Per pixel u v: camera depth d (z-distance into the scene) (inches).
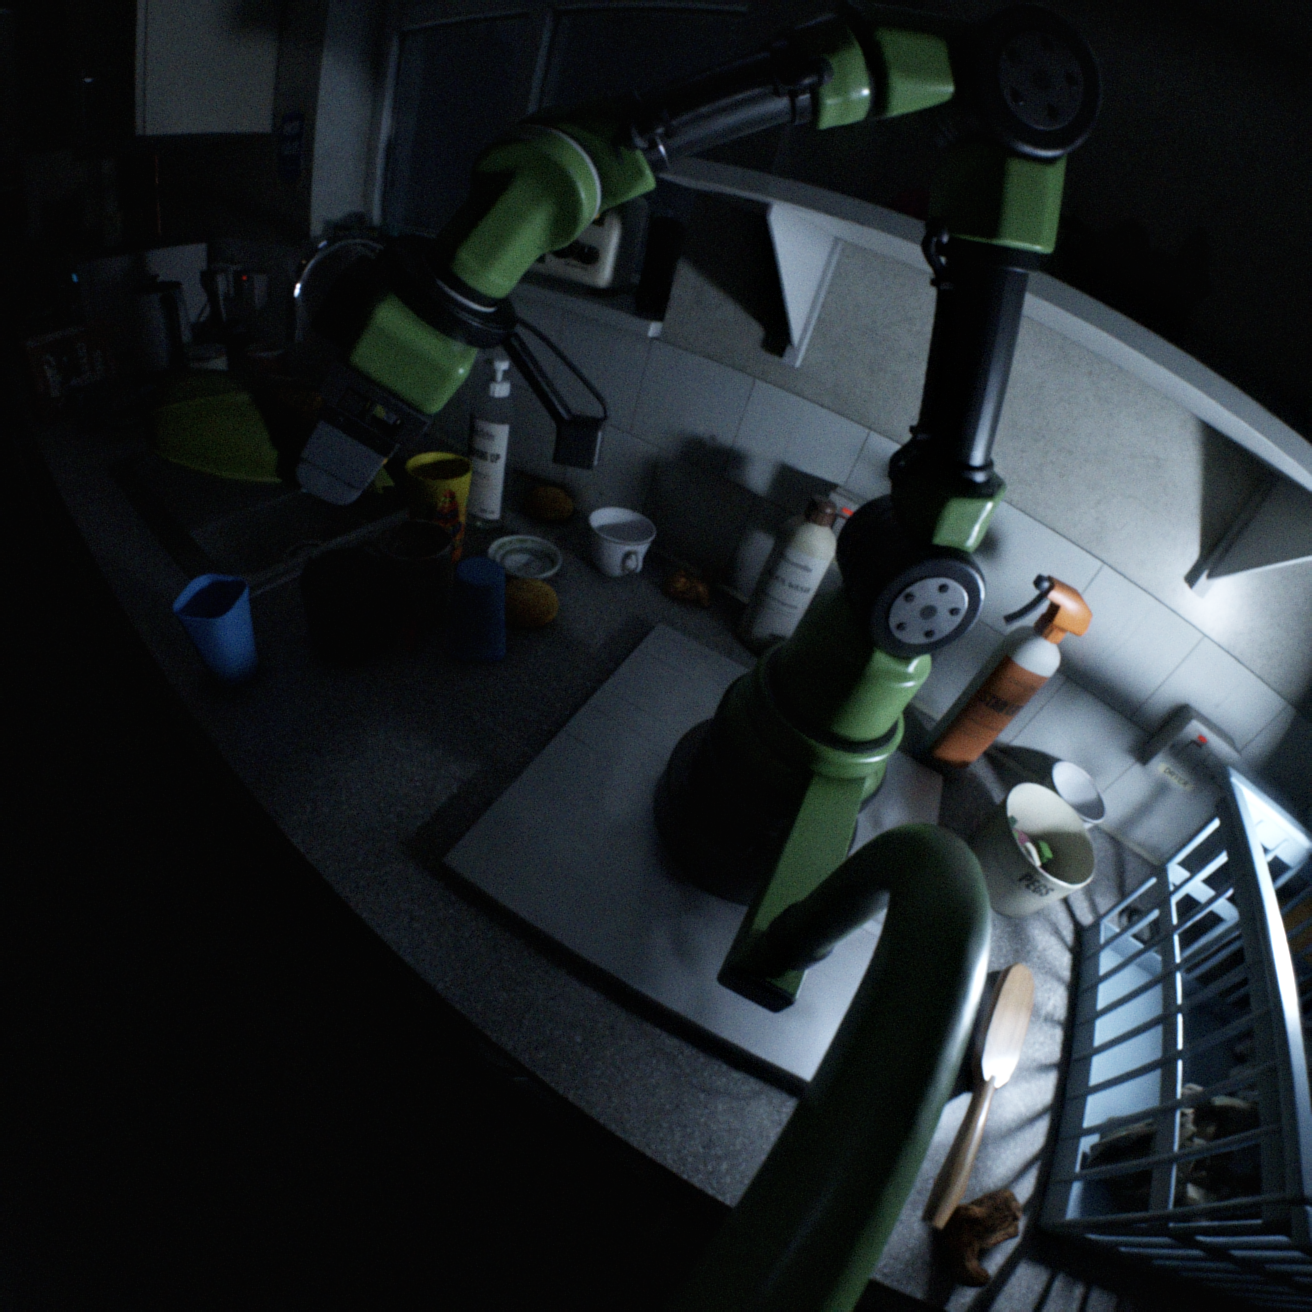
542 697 22.72
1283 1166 4.99
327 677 20.81
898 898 4.70
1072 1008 16.36
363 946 43.87
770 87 5.85
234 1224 24.38
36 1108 23.59
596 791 19.27
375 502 38.49
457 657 22.95
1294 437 8.07
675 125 6.40
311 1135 31.39
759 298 22.74
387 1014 40.24
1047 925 19.12
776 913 11.23
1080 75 4.58
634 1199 33.46
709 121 6.49
